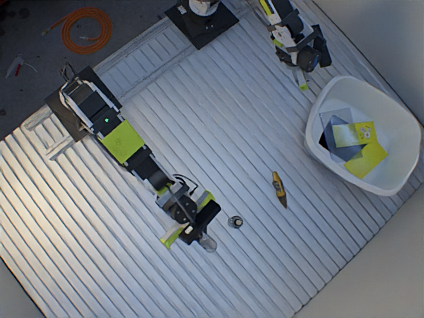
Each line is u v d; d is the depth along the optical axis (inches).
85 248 42.88
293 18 33.20
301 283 43.81
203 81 47.22
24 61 76.81
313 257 44.48
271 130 46.83
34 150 43.88
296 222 45.06
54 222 42.63
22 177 43.19
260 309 42.88
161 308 42.43
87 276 41.89
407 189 47.08
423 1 35.63
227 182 45.26
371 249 42.79
